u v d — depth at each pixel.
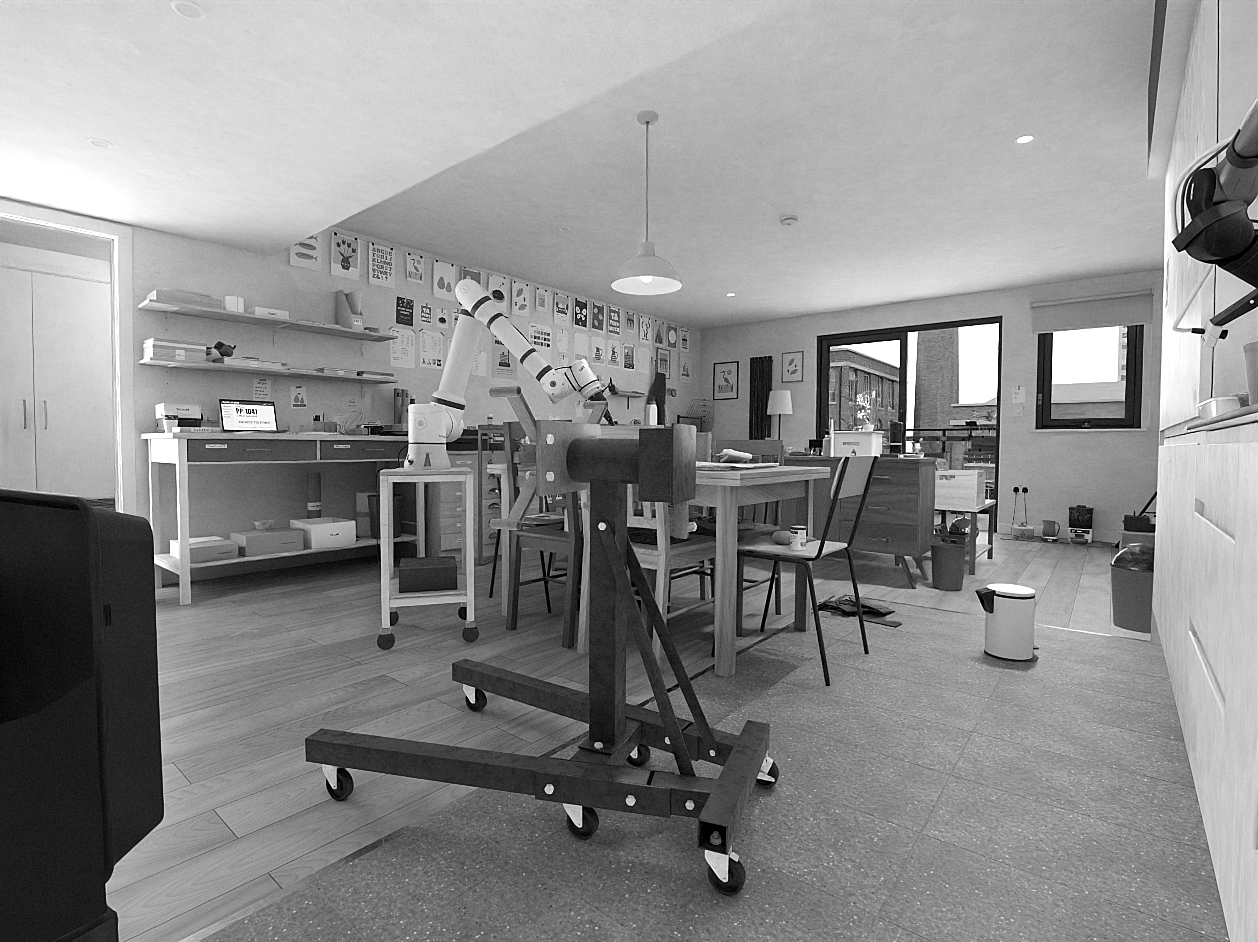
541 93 2.133
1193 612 1.344
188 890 1.115
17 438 4.212
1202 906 1.076
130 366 3.408
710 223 4.221
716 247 4.733
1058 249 4.664
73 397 4.445
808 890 1.137
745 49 2.347
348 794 1.415
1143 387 5.219
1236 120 1.332
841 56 2.381
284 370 3.831
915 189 3.618
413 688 2.087
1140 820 1.339
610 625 1.393
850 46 2.319
